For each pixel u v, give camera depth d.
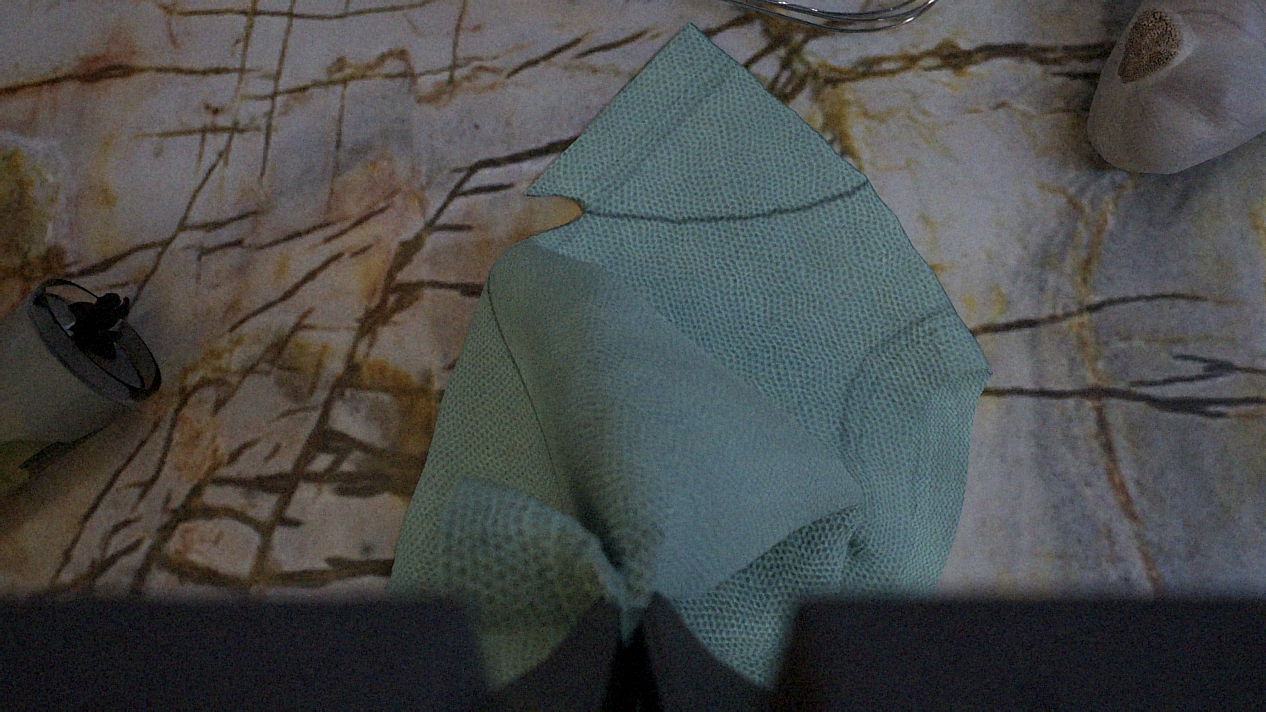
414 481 0.367
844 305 0.357
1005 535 0.344
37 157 0.401
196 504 0.375
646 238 0.368
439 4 0.392
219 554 0.371
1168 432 0.343
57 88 0.404
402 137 0.386
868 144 0.367
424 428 0.370
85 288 0.391
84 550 0.377
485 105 0.384
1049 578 0.341
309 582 0.366
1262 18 0.308
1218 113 0.306
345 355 0.377
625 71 0.380
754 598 0.314
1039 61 0.365
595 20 0.384
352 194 0.385
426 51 0.390
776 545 0.314
